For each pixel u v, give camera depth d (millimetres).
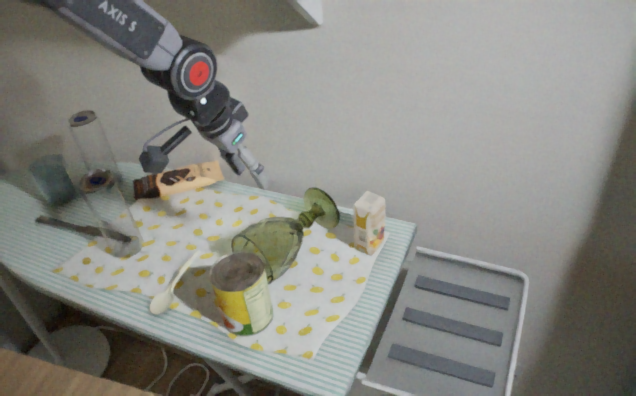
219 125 558
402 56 749
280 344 711
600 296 883
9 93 1209
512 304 770
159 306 775
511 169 796
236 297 666
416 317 762
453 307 775
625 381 994
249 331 716
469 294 788
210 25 848
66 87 1104
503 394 657
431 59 734
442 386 674
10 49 1100
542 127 731
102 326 1827
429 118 798
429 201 904
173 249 874
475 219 888
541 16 635
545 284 917
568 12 619
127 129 1111
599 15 606
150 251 874
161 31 441
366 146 882
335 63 802
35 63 1095
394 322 761
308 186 1000
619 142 697
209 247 872
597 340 953
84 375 648
